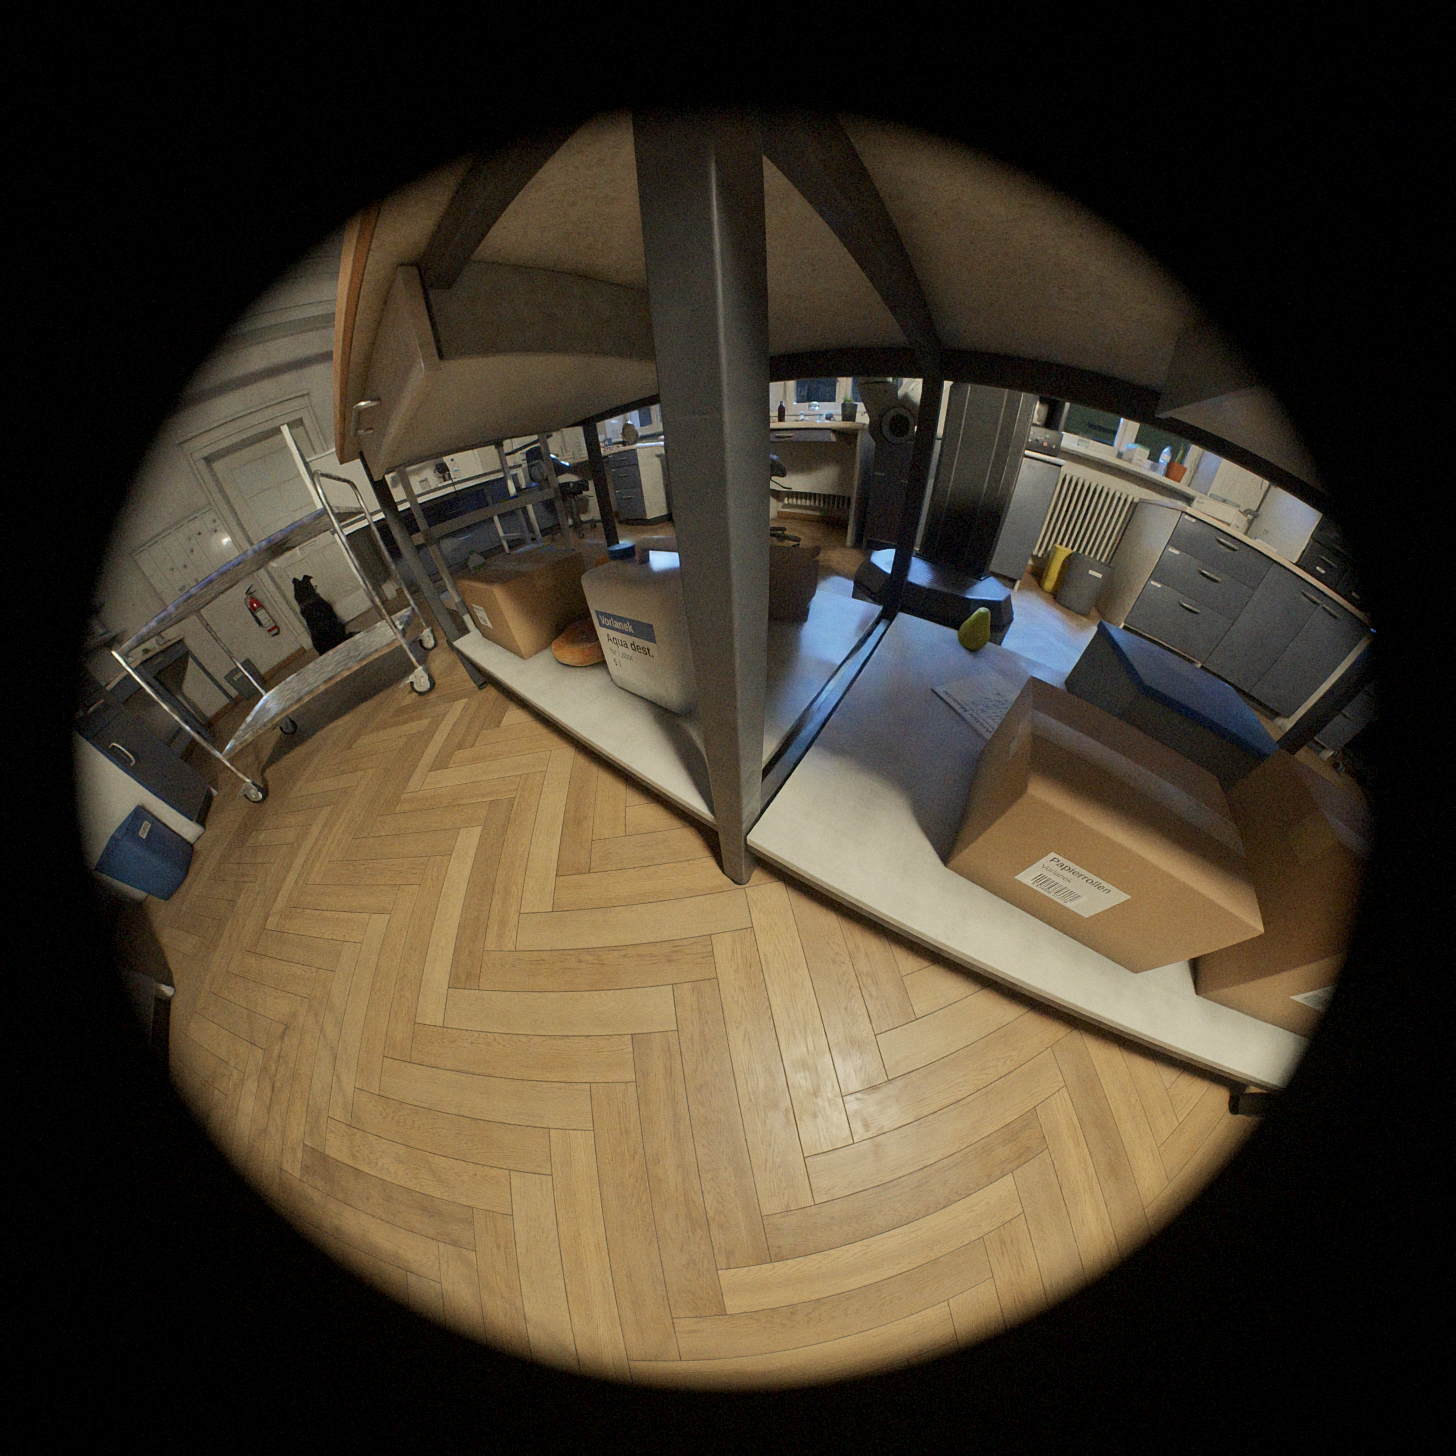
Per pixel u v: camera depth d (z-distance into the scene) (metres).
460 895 0.518
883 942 0.451
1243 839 0.163
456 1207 0.160
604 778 0.714
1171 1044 0.129
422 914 0.483
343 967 0.380
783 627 0.729
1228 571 0.606
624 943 0.473
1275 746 0.184
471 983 0.408
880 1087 0.306
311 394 0.974
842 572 1.600
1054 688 0.304
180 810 0.451
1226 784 0.249
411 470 1.742
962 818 0.362
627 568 0.422
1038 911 0.263
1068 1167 0.154
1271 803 0.134
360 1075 0.256
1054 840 0.214
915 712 0.513
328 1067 0.245
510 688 0.679
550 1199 0.200
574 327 0.203
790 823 0.389
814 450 2.040
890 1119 0.273
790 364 0.486
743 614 0.182
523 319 0.165
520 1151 0.241
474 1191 0.184
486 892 0.526
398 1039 0.318
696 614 0.193
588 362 0.265
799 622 0.745
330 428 1.283
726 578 0.163
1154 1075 0.186
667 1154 0.261
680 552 0.167
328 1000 0.327
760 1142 0.271
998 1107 0.249
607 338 0.235
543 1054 0.346
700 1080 0.333
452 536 2.473
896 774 0.428
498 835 0.615
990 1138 0.222
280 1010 0.278
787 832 0.381
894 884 0.325
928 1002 0.377
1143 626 1.072
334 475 0.542
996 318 0.193
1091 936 0.223
